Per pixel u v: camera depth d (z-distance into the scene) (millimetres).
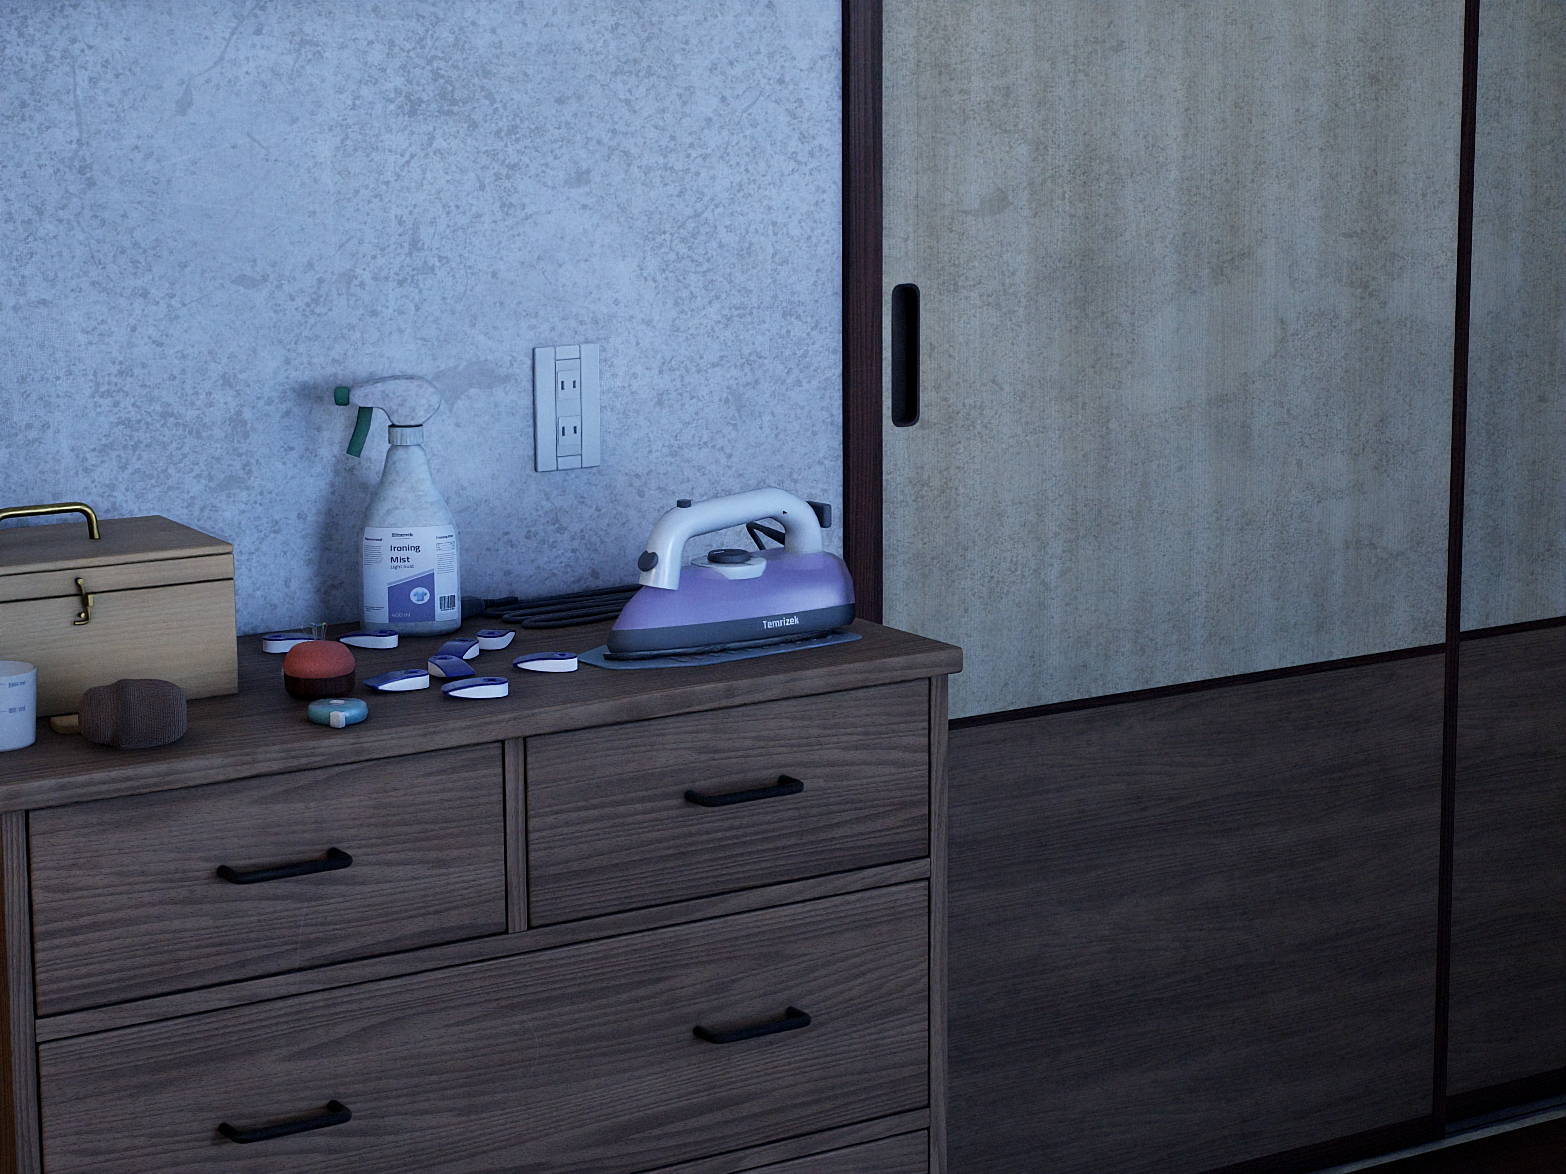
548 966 2936
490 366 3296
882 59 3496
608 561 3400
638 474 3404
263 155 3138
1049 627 3724
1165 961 3885
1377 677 3997
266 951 2788
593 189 3328
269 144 3139
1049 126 3624
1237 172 3772
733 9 3384
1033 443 3675
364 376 3226
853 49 3452
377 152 3199
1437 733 4062
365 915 2832
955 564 3643
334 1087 2841
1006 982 3764
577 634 3176
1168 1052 3908
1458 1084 4220
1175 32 3696
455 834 2867
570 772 2919
